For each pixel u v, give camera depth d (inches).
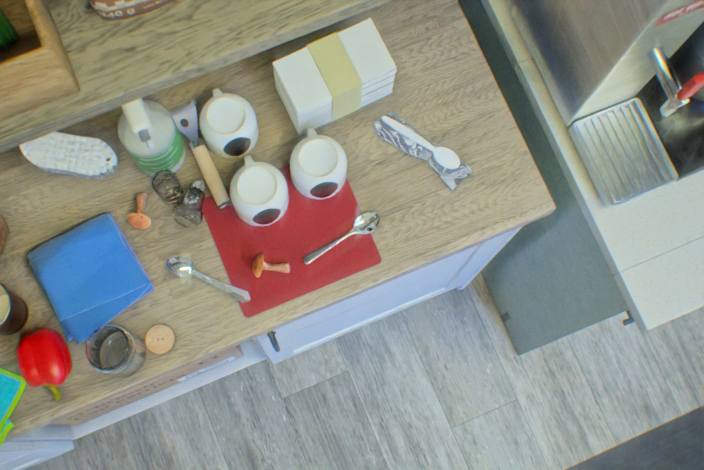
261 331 57.55
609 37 49.53
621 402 92.68
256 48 40.87
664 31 47.68
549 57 58.34
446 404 92.47
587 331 94.07
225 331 57.47
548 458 91.51
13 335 57.30
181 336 57.38
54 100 39.57
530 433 91.98
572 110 58.09
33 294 57.82
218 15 40.54
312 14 40.59
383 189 59.39
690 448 91.49
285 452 91.38
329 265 58.27
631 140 58.85
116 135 59.94
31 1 35.93
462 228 58.93
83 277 57.04
